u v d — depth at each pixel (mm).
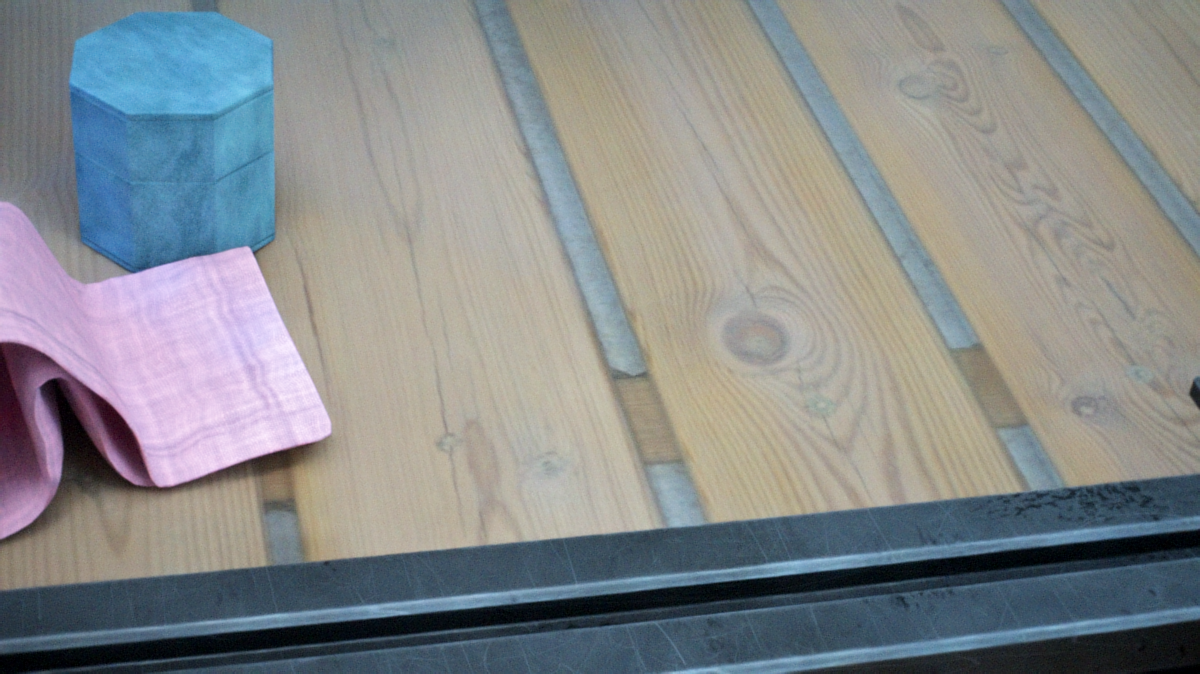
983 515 399
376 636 367
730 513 453
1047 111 610
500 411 474
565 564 378
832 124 591
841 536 390
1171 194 578
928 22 648
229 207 498
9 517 425
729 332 506
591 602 375
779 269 530
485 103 583
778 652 364
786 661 363
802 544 388
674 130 580
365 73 590
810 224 548
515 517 446
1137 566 391
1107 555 402
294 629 361
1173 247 556
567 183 553
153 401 460
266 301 482
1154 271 546
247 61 497
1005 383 500
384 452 459
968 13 656
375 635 367
